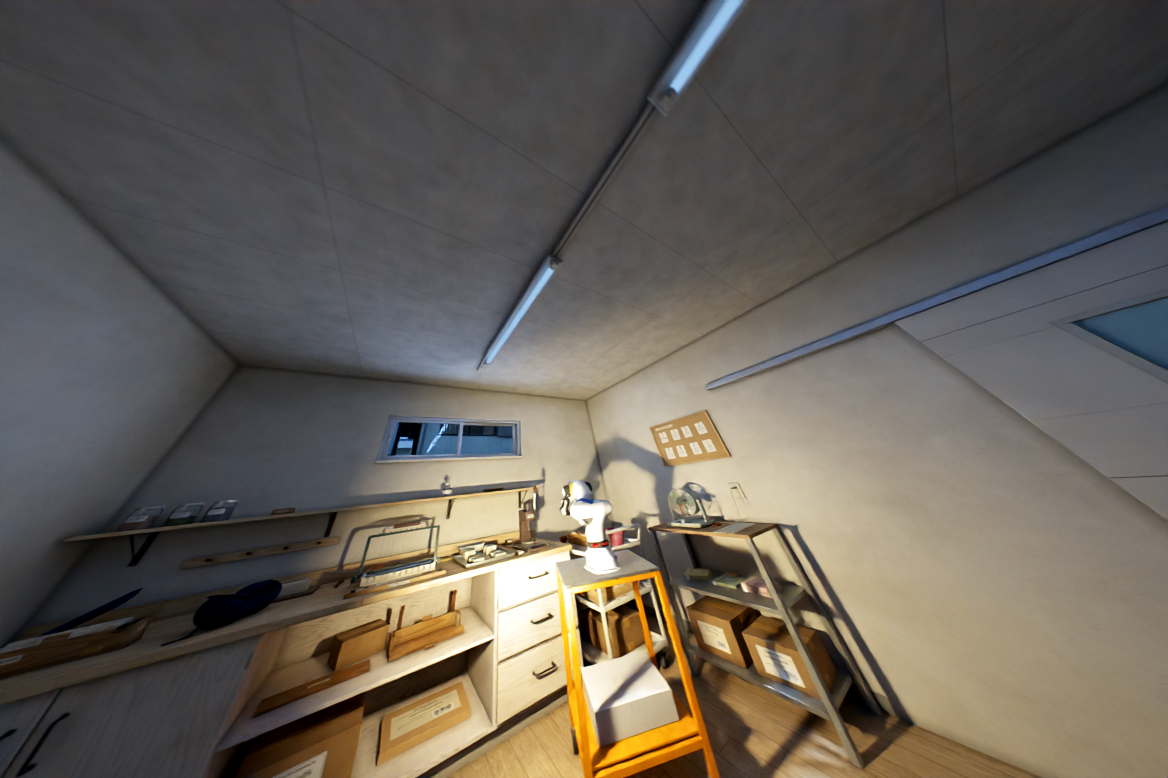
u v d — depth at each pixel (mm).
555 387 2947
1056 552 881
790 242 1358
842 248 1436
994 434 1018
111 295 1044
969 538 1016
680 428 2187
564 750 1087
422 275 1303
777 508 1538
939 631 1028
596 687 1063
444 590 1686
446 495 1910
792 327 1668
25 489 938
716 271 1498
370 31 622
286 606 1149
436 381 2467
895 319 1265
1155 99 900
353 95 715
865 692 1120
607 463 2880
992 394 1039
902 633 1097
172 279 1176
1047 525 902
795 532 1448
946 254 1210
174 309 1308
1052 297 957
